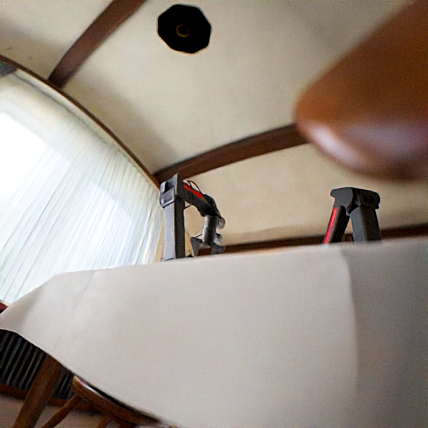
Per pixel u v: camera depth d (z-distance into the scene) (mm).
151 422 426
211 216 607
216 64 529
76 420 1278
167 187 604
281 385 74
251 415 84
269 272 130
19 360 1198
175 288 237
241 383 110
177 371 179
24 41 941
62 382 1277
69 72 1139
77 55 944
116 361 250
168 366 191
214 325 168
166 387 177
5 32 838
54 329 428
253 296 138
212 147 1271
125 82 1133
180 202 530
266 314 118
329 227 184
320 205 688
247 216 1649
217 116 958
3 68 1057
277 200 1157
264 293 128
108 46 831
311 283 79
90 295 389
